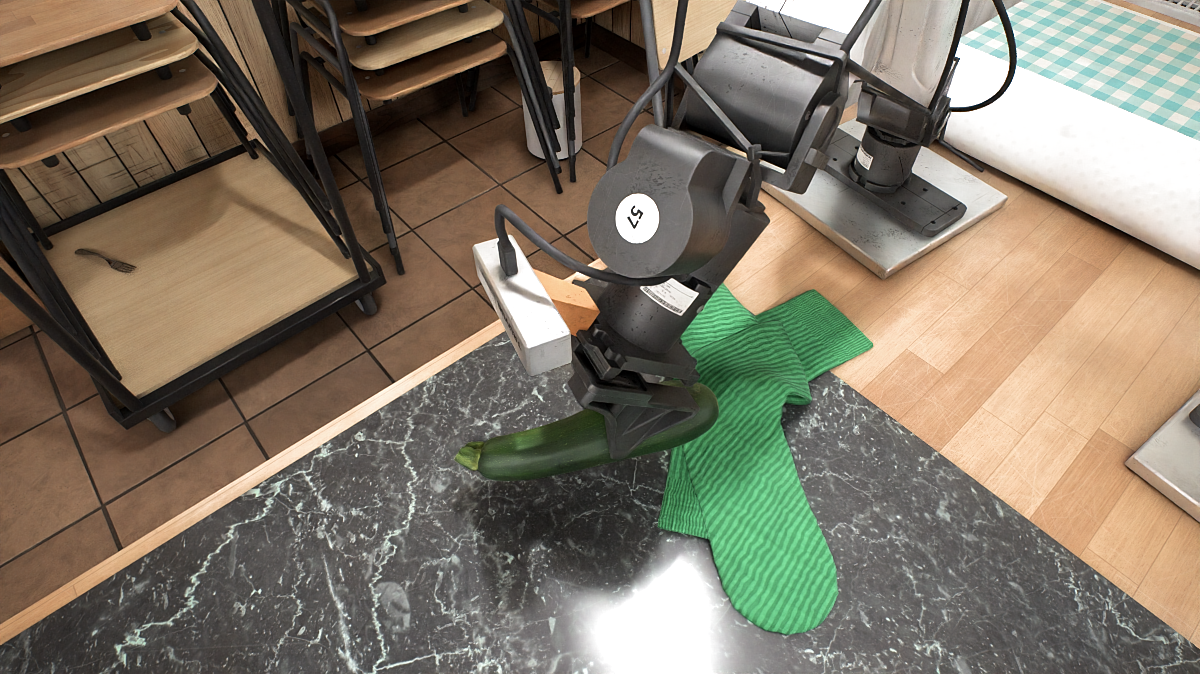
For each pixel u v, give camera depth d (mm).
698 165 292
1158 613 470
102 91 1159
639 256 311
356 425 572
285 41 1603
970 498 526
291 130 1928
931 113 606
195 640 459
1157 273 690
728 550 493
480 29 1483
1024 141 748
